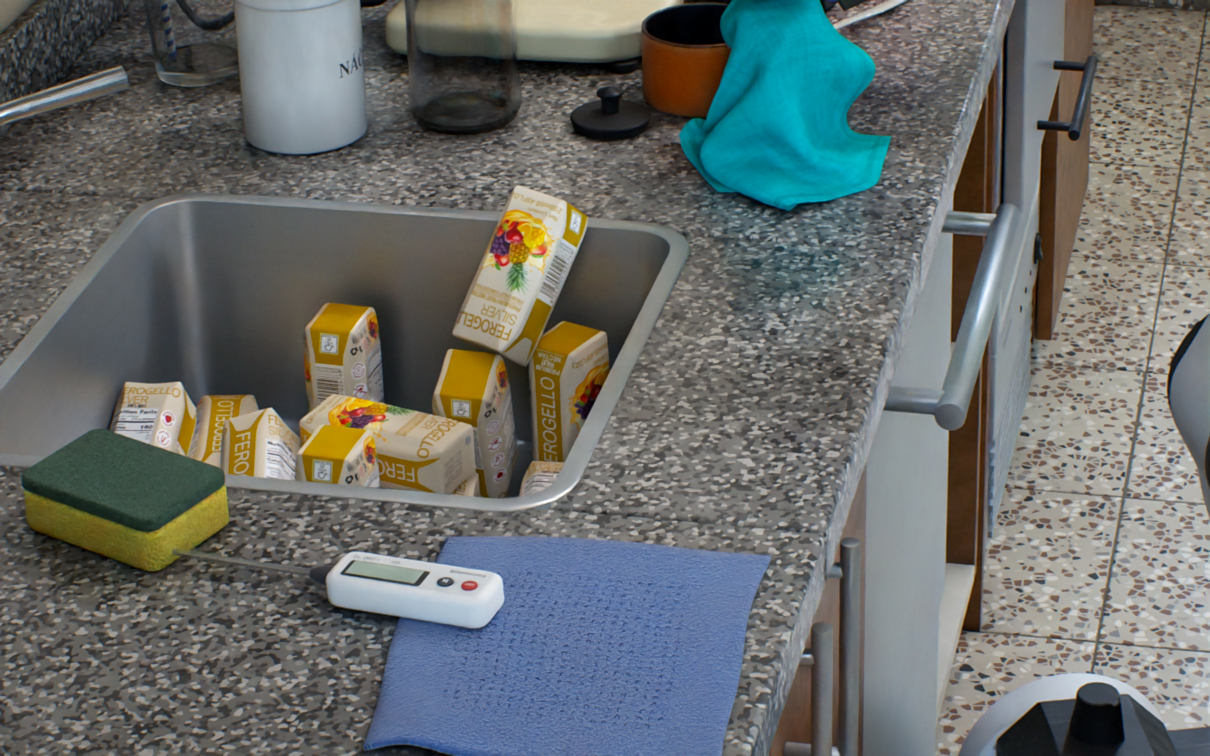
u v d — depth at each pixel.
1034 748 2.707
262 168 2.097
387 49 2.276
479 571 1.593
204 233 2.064
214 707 1.530
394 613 1.590
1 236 2.019
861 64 2.048
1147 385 3.706
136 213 2.038
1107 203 4.157
